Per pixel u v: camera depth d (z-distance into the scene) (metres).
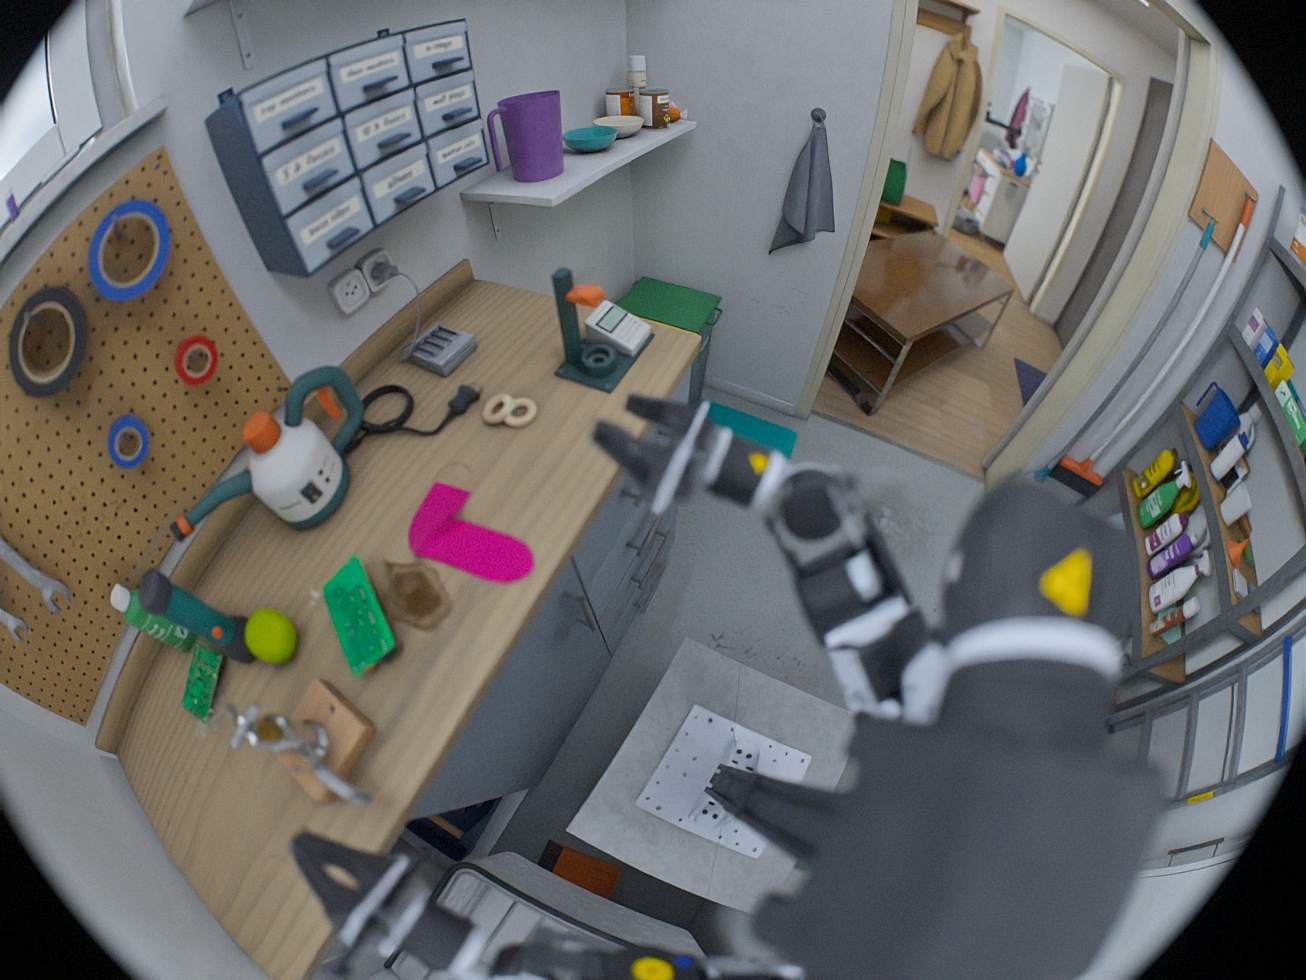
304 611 0.458
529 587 0.486
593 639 0.870
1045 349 2.099
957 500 1.504
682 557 1.434
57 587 0.187
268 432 0.441
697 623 1.304
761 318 1.502
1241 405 0.448
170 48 0.137
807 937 0.097
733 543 1.456
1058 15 0.709
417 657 0.434
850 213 1.062
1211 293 0.402
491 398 0.659
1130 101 0.766
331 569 0.495
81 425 0.240
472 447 0.605
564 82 0.820
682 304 1.447
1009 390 1.865
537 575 0.495
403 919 0.166
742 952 0.442
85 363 0.228
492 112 0.592
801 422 1.751
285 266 0.428
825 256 1.207
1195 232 0.371
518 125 0.631
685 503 1.552
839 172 0.985
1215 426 0.503
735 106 0.968
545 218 1.017
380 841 0.303
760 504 0.367
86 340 0.222
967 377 1.914
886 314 1.482
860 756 0.178
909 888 0.076
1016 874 0.051
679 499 0.316
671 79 0.971
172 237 0.293
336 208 0.412
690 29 0.824
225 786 0.297
